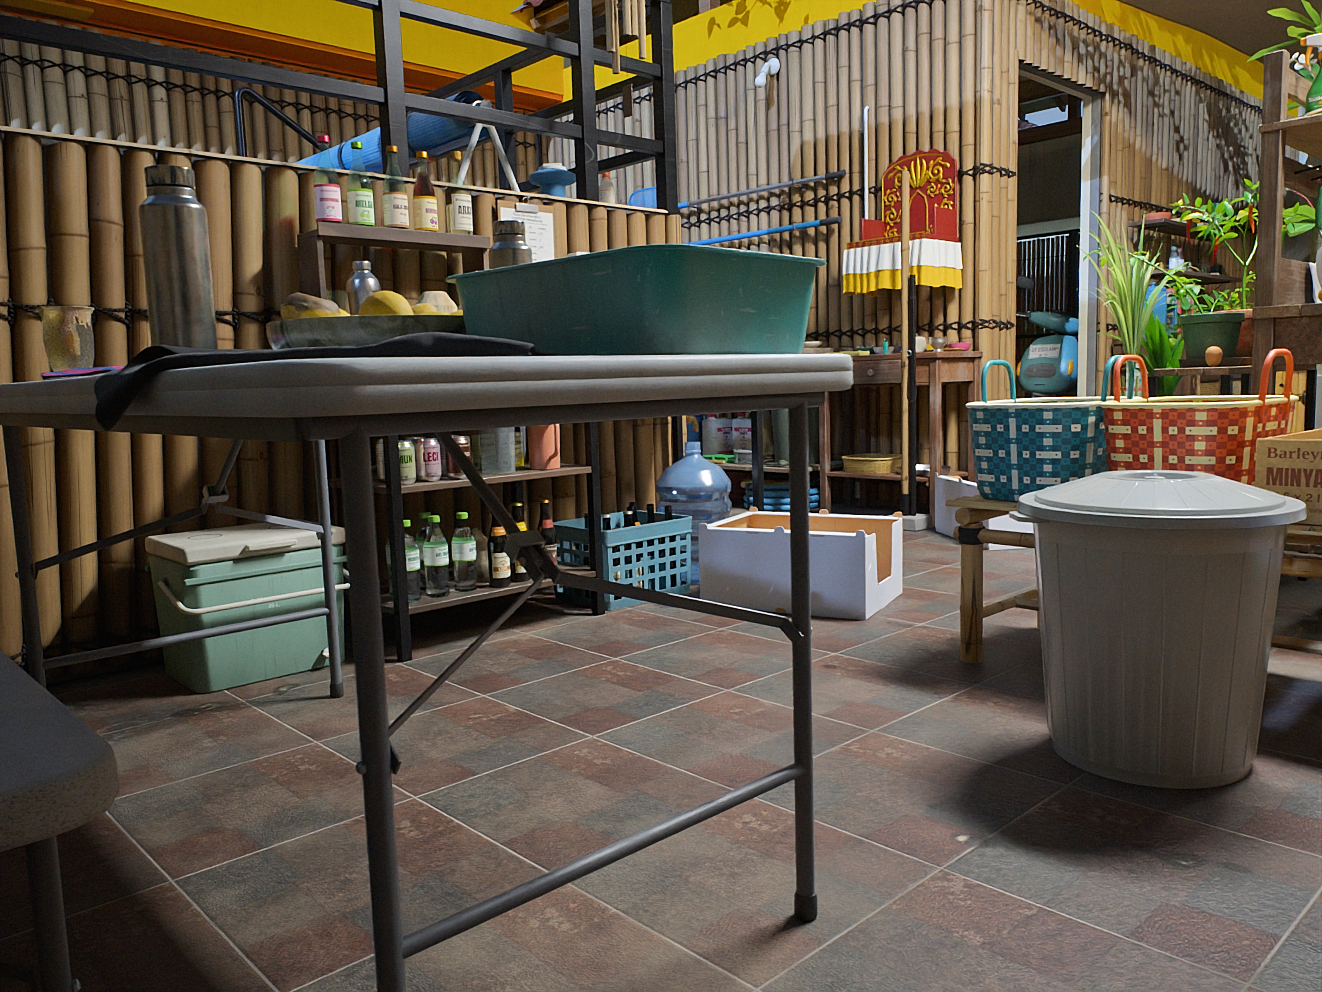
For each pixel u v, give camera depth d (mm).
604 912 1353
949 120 4800
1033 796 1676
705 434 5825
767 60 5562
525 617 3071
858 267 4871
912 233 4660
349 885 1449
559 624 2969
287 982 1217
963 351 4675
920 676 2353
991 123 4681
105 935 1336
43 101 5074
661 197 3803
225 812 1714
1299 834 1514
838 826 1587
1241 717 1675
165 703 2330
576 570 3064
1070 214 9264
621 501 3739
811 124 5404
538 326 1195
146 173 1156
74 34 2434
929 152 4869
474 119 3210
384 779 874
